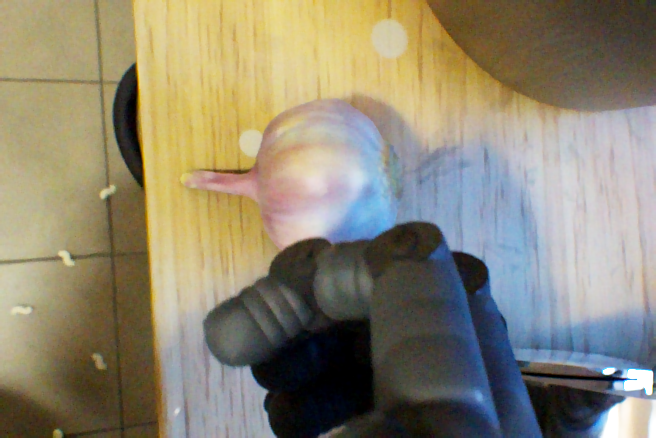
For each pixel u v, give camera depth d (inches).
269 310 3.27
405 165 8.45
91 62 39.14
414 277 2.79
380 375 2.42
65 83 38.62
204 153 7.53
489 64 8.45
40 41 38.17
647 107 9.89
